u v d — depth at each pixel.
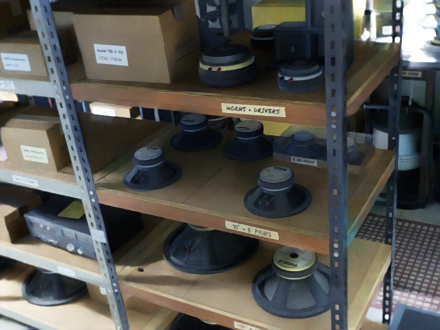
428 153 3.023
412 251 2.885
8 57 1.863
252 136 1.964
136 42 1.585
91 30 1.640
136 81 1.653
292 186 1.661
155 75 1.609
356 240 2.144
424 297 2.573
